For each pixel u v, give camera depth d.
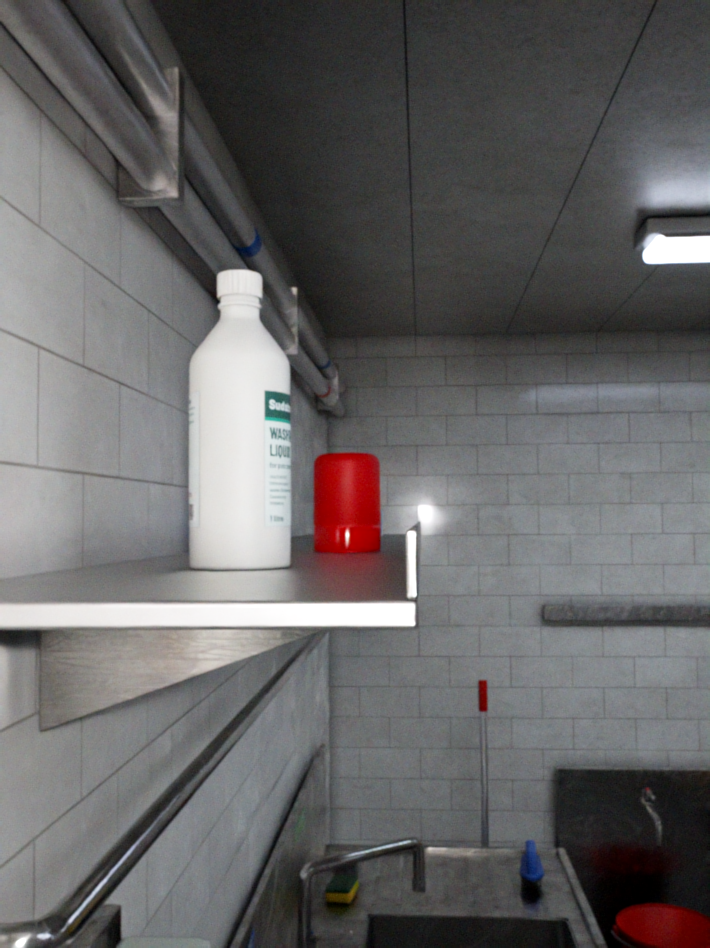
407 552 0.448
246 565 0.715
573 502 2.978
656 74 1.255
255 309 0.758
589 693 2.946
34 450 0.735
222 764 1.405
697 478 2.954
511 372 3.012
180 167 0.945
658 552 2.952
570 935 2.091
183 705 1.181
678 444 2.964
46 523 0.757
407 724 2.981
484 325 2.881
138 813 0.991
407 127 1.419
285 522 0.741
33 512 0.731
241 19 1.109
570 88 1.294
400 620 0.446
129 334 0.978
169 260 1.139
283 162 1.554
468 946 2.161
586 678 2.949
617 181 1.654
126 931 0.947
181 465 1.184
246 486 0.718
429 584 2.997
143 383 1.026
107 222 0.913
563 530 2.976
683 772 2.874
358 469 1.079
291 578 0.620
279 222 1.867
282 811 1.990
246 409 0.721
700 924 2.668
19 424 0.708
